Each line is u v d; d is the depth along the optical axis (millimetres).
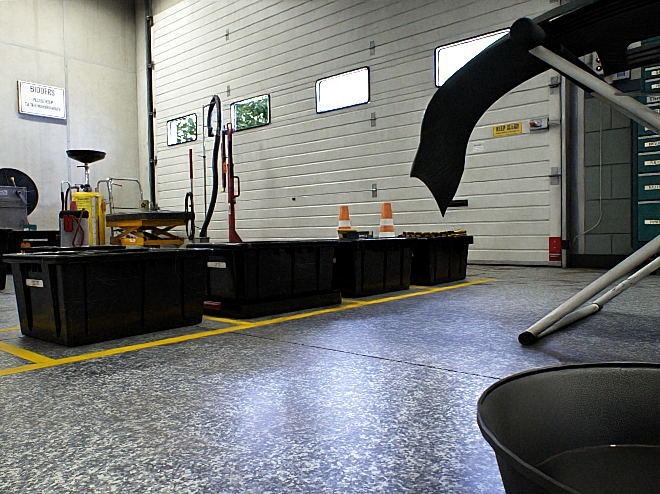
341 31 4633
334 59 4699
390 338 1280
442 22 3992
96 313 1271
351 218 4630
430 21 4058
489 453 613
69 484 554
